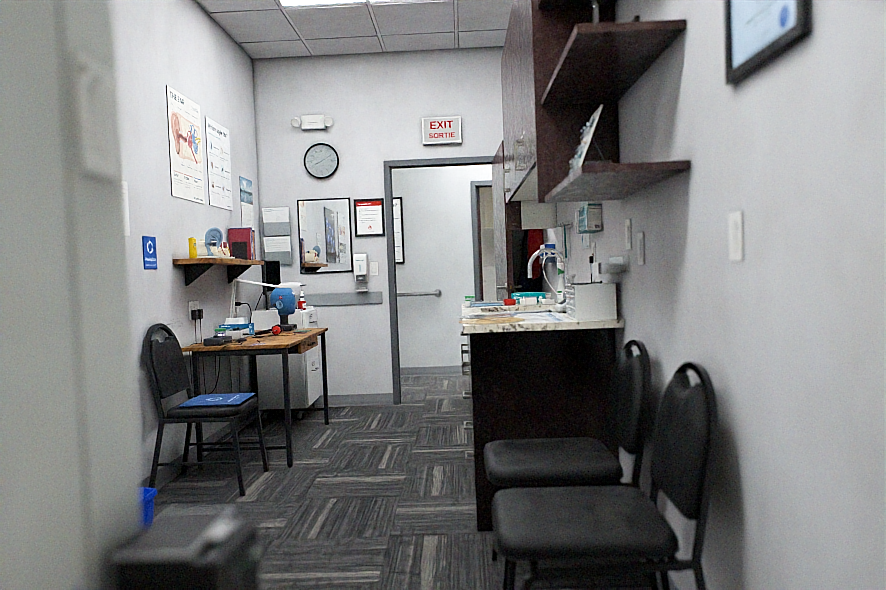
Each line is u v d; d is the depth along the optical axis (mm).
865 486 1081
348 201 5632
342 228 5638
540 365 2811
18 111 556
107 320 679
